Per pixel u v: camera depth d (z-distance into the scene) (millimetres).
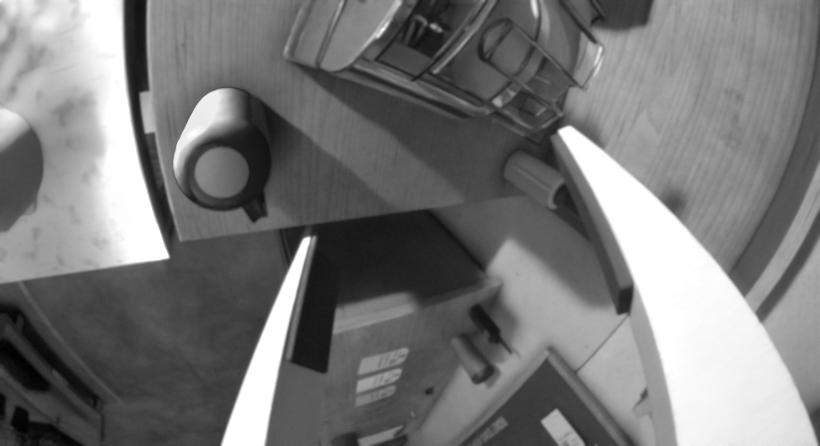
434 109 229
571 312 659
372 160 484
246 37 306
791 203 124
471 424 1084
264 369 56
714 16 244
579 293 636
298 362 57
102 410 1558
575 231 637
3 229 171
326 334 66
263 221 458
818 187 76
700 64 304
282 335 59
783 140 193
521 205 784
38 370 908
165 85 289
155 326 1426
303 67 359
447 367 1091
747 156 262
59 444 765
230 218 430
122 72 248
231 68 319
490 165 603
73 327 1130
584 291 623
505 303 877
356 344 725
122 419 1721
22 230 243
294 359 56
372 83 192
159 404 1808
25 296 867
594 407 551
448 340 938
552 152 657
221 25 283
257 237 1443
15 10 107
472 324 947
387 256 939
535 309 769
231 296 1564
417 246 1001
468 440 1069
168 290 1355
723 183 312
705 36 276
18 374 741
